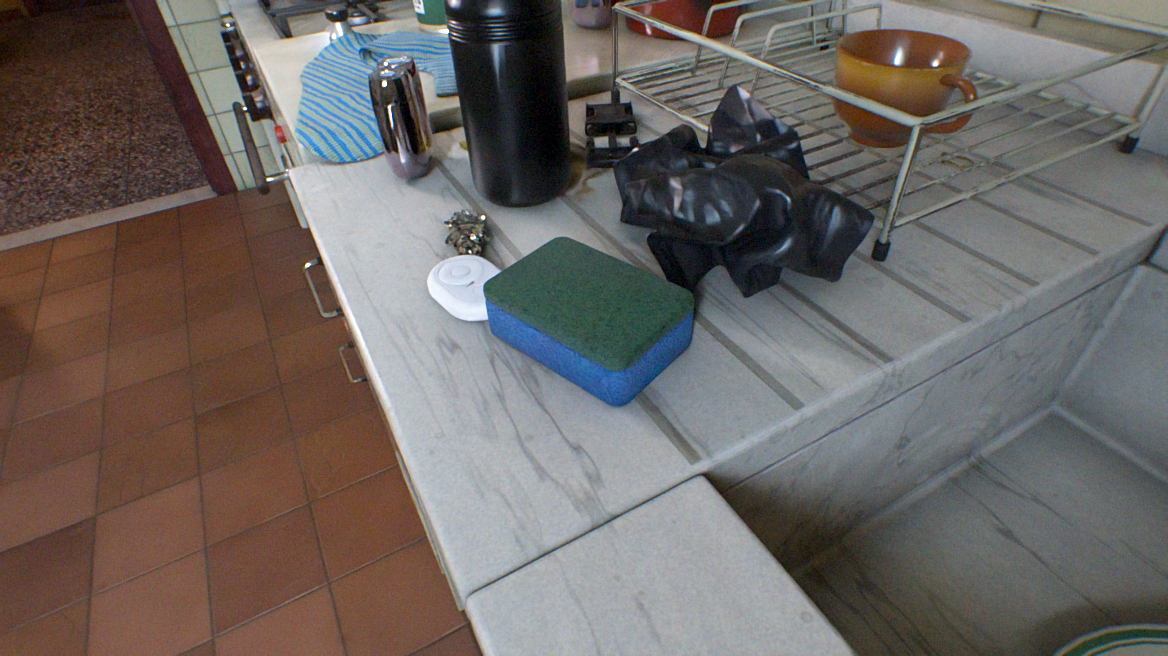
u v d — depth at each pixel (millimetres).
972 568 401
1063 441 475
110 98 3309
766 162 335
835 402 297
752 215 321
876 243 373
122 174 2569
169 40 2039
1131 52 393
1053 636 367
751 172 325
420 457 278
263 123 1801
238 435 1445
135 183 2499
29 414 1524
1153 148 470
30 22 4754
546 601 225
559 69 395
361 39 709
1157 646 343
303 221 2010
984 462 464
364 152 519
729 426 284
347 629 1089
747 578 228
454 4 364
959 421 408
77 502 1318
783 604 220
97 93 3382
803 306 348
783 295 356
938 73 385
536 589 229
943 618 378
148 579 1176
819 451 320
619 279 321
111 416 1508
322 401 1518
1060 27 515
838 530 408
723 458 273
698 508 252
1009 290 351
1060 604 381
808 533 382
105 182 2518
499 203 438
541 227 425
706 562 234
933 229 402
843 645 209
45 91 3449
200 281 1939
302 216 1999
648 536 243
